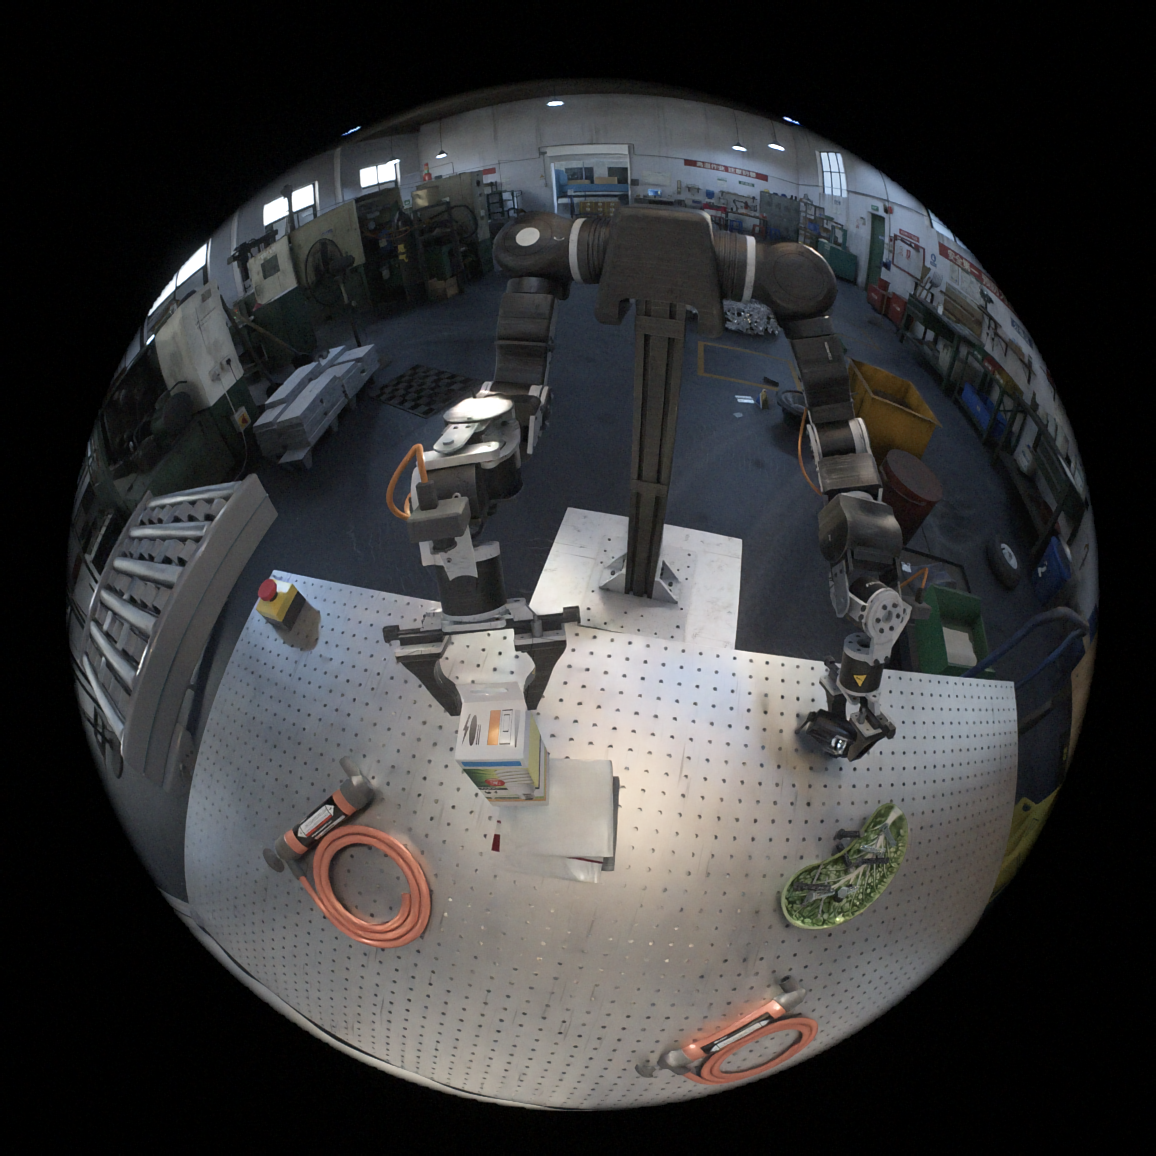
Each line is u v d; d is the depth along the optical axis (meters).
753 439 2.011
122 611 0.632
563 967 0.367
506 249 0.377
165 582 0.705
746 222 8.207
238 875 0.383
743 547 1.621
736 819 0.476
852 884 0.374
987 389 2.227
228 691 0.575
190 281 2.807
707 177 7.339
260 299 3.588
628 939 0.387
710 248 0.324
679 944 0.377
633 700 0.567
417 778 0.512
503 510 1.776
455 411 0.368
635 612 0.921
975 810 0.386
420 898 0.409
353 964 0.338
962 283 1.820
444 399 2.332
